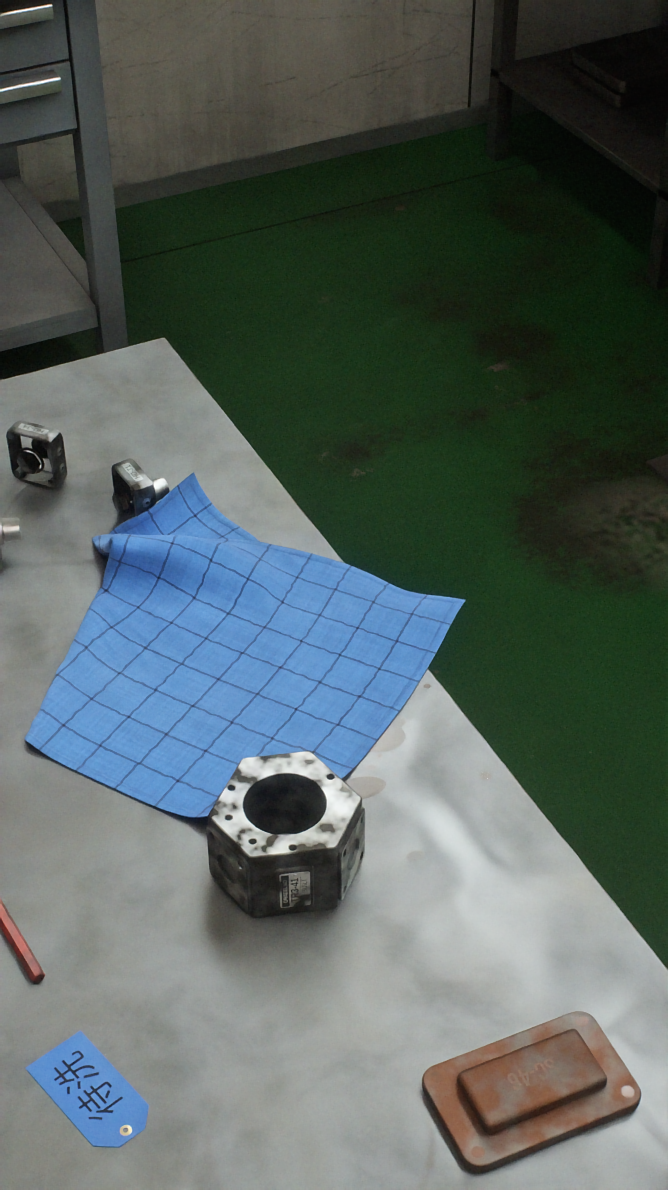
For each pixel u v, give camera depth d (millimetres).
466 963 1207
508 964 1206
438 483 3037
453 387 3270
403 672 1433
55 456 1610
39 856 1285
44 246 3302
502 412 3205
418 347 3379
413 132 4068
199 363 3340
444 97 4049
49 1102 1124
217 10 3654
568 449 3113
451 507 2984
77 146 2945
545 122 4146
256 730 1382
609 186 3891
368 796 1329
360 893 1256
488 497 3005
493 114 3924
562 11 4056
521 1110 1094
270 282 3575
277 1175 1083
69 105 2866
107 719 1392
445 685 2641
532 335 3410
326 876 1220
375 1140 1101
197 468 1659
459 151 4030
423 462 3086
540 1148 1094
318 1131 1106
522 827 1304
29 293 3168
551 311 3479
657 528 2935
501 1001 1182
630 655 2690
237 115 3826
